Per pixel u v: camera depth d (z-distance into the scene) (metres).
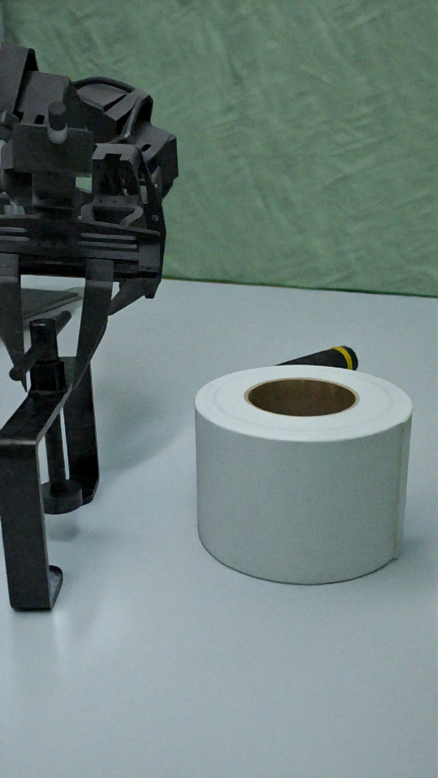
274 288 1.406
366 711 0.394
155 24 1.367
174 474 0.663
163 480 0.652
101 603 0.486
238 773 0.358
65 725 0.389
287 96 1.315
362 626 0.460
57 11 1.435
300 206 1.357
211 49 1.340
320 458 0.470
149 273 0.565
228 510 0.506
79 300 1.284
